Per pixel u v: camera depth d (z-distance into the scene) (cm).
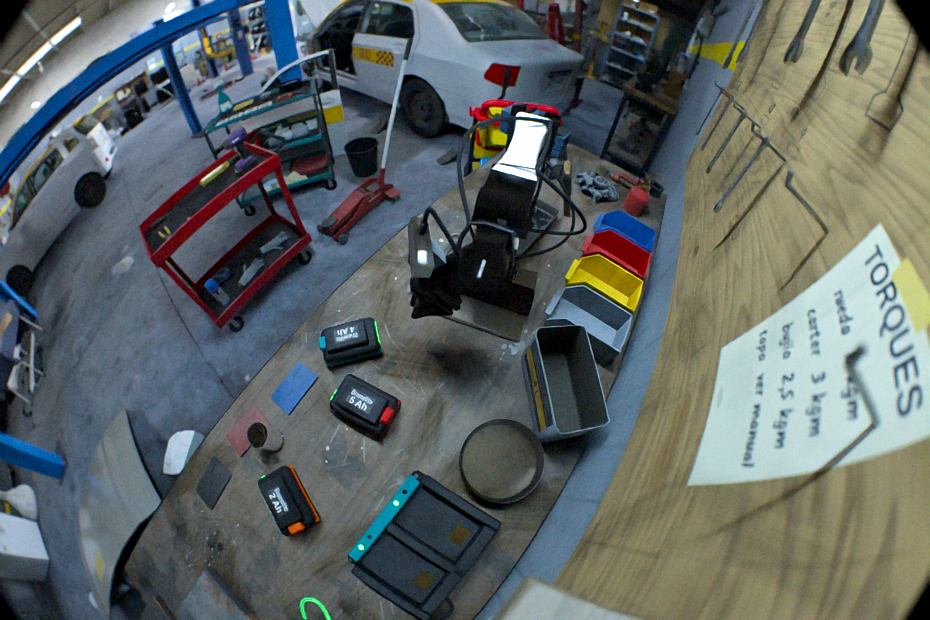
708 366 25.4
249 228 199.5
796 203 16.8
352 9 775.3
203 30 415.9
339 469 48.4
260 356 149.3
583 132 309.3
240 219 205.0
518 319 64.8
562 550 33.4
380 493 47.0
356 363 59.0
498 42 181.3
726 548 10.3
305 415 52.8
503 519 45.9
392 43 198.4
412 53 194.1
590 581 20.5
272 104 141.5
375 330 58.9
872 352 5.8
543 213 83.7
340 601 35.5
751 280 23.0
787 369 13.5
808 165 14.7
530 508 47.0
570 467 50.9
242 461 46.4
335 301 66.0
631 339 65.7
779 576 5.4
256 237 170.3
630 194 85.3
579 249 78.6
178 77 226.1
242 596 31.8
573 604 10.1
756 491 11.0
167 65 191.1
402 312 65.5
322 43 265.2
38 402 87.8
